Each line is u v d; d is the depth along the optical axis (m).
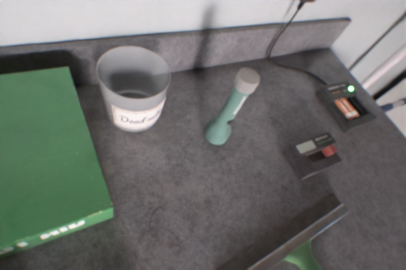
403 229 0.443
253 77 0.318
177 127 0.428
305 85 0.569
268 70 0.562
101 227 0.324
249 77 0.317
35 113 0.285
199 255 0.337
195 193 0.378
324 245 0.390
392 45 0.885
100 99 0.416
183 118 0.440
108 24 0.362
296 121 0.506
